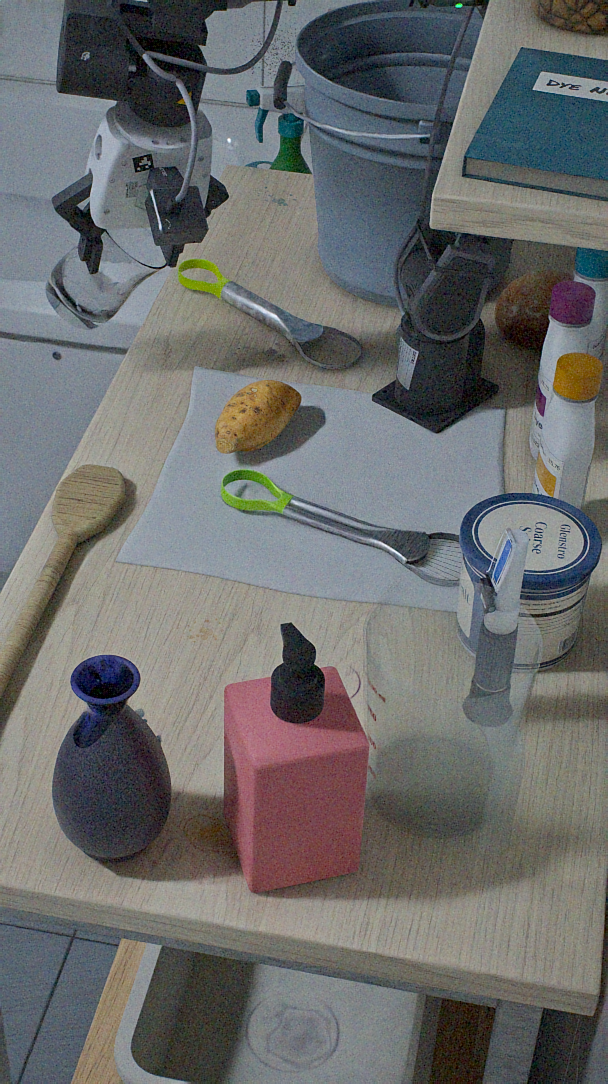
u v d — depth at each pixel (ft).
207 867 3.608
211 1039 5.583
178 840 3.666
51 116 8.753
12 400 7.420
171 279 5.607
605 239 2.616
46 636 4.176
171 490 4.667
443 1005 5.736
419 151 5.054
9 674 4.005
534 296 5.268
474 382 5.101
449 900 3.561
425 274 4.725
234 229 5.902
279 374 5.168
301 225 5.945
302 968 3.721
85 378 7.263
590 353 4.896
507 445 4.910
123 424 4.923
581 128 2.748
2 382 7.367
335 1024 5.648
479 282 4.664
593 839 3.712
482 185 2.656
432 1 4.191
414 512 4.632
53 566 4.311
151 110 4.271
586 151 2.679
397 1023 5.660
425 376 4.896
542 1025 5.409
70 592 4.313
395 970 3.472
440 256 4.772
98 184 4.456
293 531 4.544
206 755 3.872
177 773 3.824
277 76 5.377
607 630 4.272
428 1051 5.063
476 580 4.021
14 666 4.034
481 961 3.439
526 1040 3.698
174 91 4.215
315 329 5.316
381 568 4.432
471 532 4.055
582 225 2.609
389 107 4.950
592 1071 3.448
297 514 4.538
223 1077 5.470
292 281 5.627
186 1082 4.948
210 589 4.343
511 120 2.763
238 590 4.344
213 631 4.214
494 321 5.468
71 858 3.614
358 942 3.465
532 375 5.217
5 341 7.222
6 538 7.956
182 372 5.157
